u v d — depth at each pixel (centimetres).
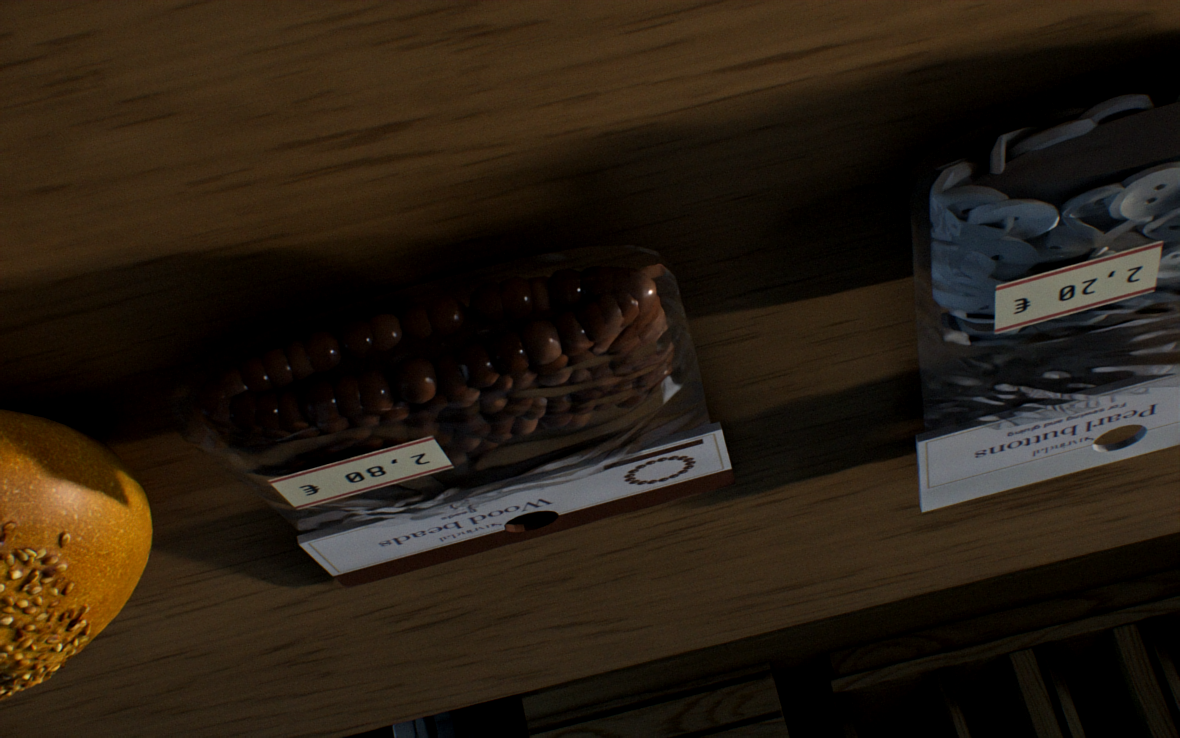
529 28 25.6
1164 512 45.7
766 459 38.5
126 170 26.3
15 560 29.4
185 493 34.5
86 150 25.8
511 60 26.1
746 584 44.0
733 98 27.9
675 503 39.4
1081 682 241.3
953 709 222.4
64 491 29.8
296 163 27.0
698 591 43.7
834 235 31.8
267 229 28.2
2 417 29.7
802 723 251.5
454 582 40.4
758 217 30.8
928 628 230.3
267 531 36.5
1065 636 225.1
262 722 44.8
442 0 24.7
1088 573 225.9
